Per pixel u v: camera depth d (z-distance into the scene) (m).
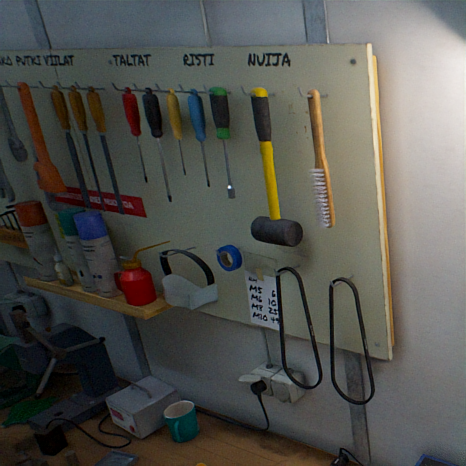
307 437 1.470
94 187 1.356
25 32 1.305
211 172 1.150
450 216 0.990
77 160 1.281
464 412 1.174
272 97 1.000
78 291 1.379
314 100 0.909
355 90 0.917
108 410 1.605
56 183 1.340
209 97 1.067
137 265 1.313
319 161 0.955
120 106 1.192
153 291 1.354
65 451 1.437
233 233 1.198
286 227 1.025
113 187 1.257
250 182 1.112
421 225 1.026
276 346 1.369
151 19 1.114
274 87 0.988
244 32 1.025
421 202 1.005
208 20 1.051
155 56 1.087
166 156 1.192
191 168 1.173
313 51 0.922
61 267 1.429
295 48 0.935
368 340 1.147
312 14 0.943
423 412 1.231
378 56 0.924
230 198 1.082
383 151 0.997
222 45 1.061
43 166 1.322
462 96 0.887
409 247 1.059
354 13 0.912
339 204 1.032
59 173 1.399
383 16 0.891
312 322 1.202
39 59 1.249
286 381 1.320
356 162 0.976
